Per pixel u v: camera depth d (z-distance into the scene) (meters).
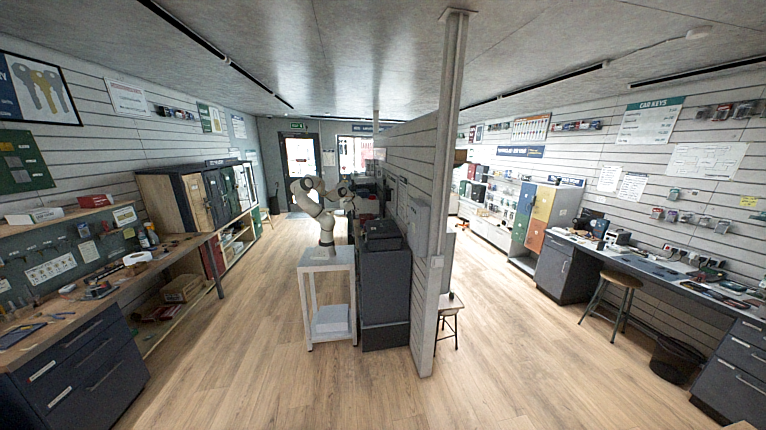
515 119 4.090
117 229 1.845
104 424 1.398
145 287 2.351
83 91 1.869
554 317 2.609
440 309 1.718
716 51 1.422
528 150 3.830
